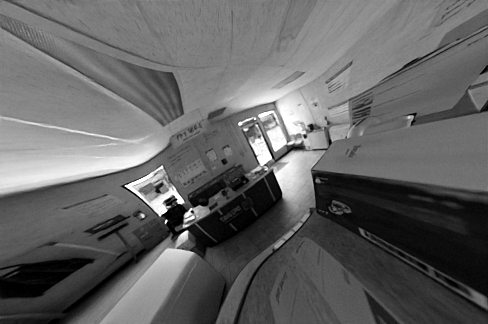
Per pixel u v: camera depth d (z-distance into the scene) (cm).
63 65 64.5
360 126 28.5
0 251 214.7
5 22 56.7
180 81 84.1
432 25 182.0
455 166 9.7
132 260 262.5
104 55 62.1
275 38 88.6
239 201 210.9
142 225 259.9
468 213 8.8
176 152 324.4
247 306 15.2
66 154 130.0
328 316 12.8
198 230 168.5
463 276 11.5
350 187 12.4
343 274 13.9
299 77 213.1
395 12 190.2
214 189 359.1
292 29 92.7
